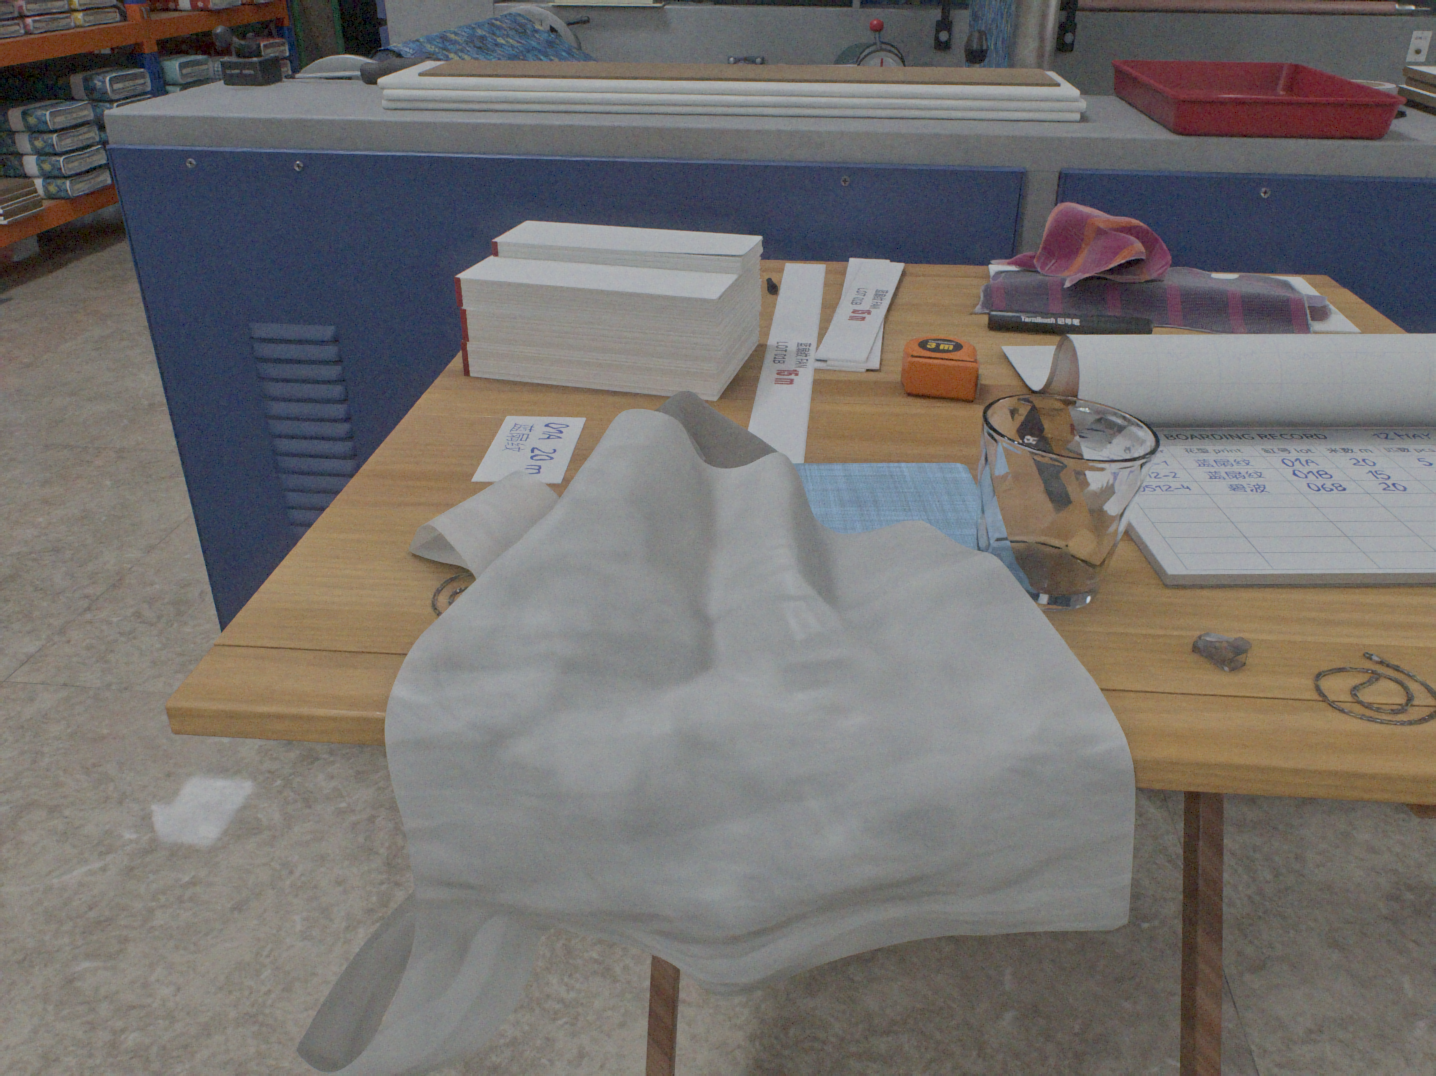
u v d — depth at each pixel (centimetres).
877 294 105.0
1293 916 129.1
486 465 73.6
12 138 347.2
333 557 63.2
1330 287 110.4
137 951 123.9
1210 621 57.9
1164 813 143.8
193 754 152.9
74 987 119.8
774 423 80.0
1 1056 112.6
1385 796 48.5
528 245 88.7
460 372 88.6
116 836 139.3
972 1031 115.6
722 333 81.7
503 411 81.7
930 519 67.0
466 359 87.2
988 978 121.3
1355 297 107.5
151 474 228.5
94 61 406.5
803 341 95.4
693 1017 116.9
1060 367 79.9
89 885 132.3
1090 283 102.7
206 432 139.6
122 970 121.7
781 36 270.0
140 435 245.4
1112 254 101.2
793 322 99.8
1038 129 116.9
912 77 125.9
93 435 245.3
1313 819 143.0
